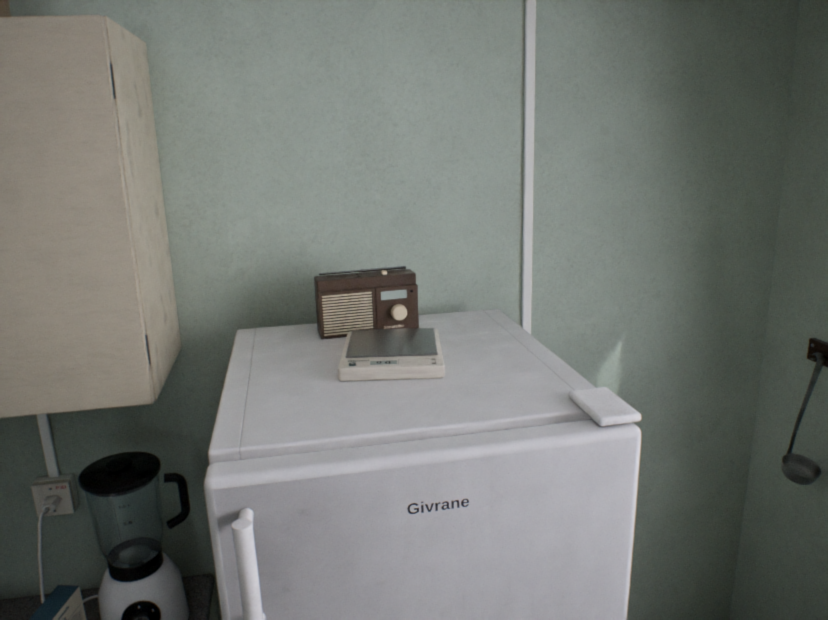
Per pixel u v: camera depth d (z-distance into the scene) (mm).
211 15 1218
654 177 1478
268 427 860
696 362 1624
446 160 1375
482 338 1205
